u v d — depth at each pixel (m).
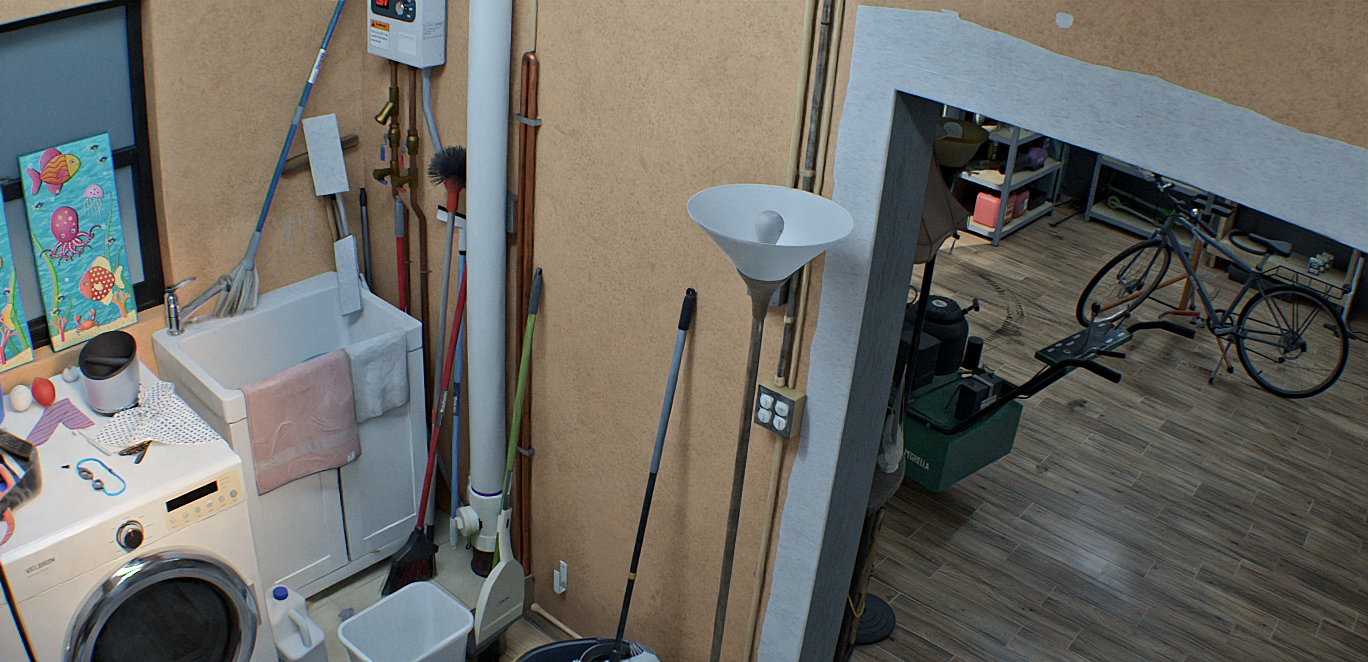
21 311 2.769
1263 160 1.691
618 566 3.290
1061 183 7.949
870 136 2.240
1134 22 1.777
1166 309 6.384
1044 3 1.884
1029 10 1.909
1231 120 1.710
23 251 2.777
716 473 2.873
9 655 2.164
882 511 3.070
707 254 2.654
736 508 2.469
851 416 2.557
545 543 3.518
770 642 2.939
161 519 2.388
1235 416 5.231
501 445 3.390
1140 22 1.769
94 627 2.260
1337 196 1.613
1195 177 1.792
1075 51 1.875
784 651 2.912
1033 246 7.108
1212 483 4.649
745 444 2.389
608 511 3.235
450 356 3.286
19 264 2.779
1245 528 4.335
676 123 2.588
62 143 2.749
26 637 2.188
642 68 2.604
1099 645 3.657
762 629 2.944
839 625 3.032
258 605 2.690
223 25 2.949
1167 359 5.761
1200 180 1.787
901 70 2.138
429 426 3.737
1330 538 4.276
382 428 3.356
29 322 2.858
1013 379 5.414
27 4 2.431
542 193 2.991
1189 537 4.266
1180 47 1.733
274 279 3.445
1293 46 1.587
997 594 3.904
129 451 2.479
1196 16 1.692
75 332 2.930
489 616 3.247
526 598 3.638
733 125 2.475
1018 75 1.970
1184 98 1.759
